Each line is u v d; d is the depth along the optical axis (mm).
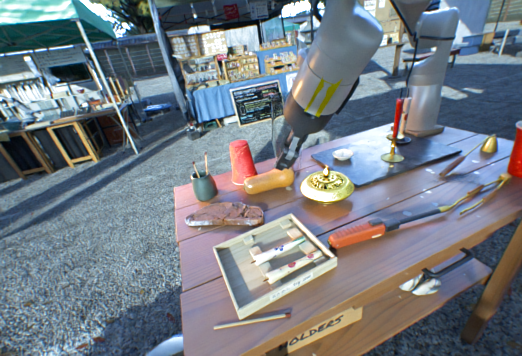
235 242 429
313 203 517
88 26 4409
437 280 713
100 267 1529
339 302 315
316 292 332
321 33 244
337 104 302
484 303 773
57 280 1484
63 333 1153
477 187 462
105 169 3081
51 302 1321
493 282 726
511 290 1022
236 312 323
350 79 267
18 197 2690
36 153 3096
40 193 2703
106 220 1993
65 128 3139
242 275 369
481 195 461
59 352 1068
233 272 376
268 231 449
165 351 827
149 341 1054
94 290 1356
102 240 1761
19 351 1105
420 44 660
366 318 678
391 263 356
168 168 2815
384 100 4118
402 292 729
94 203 2300
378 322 664
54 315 1245
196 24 5364
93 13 3354
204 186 573
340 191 476
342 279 344
